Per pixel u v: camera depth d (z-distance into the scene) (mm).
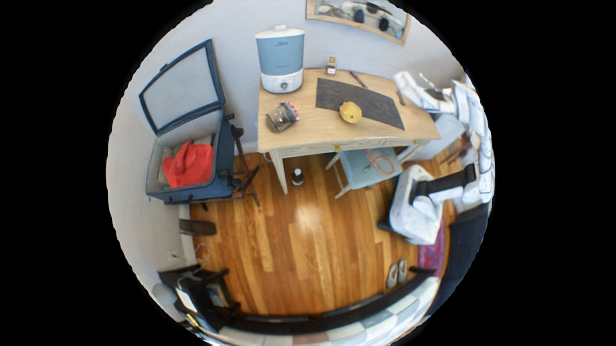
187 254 751
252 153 1199
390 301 493
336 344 233
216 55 347
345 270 887
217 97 482
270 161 1177
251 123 873
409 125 439
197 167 583
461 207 904
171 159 527
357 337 250
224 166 496
